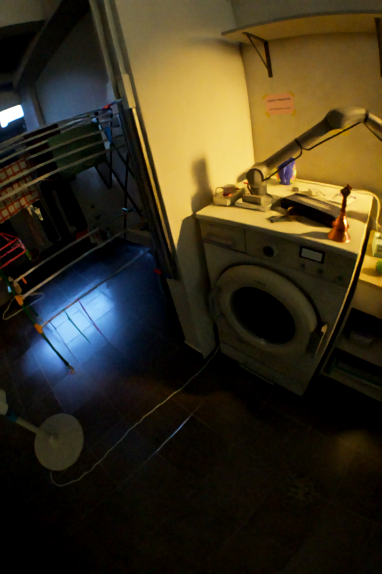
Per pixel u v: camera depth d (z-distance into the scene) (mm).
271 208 807
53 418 1238
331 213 624
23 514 726
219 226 851
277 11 551
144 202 876
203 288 1200
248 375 1340
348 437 893
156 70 580
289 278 777
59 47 1449
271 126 986
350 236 590
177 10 498
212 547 627
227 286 957
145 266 2486
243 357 1324
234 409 1190
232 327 1118
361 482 689
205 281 1193
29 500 806
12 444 1100
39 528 675
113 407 1308
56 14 880
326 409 1053
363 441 846
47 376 1552
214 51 696
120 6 381
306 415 1061
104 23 438
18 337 1954
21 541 581
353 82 598
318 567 430
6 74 1782
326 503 673
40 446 1074
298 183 989
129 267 2533
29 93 2230
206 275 1182
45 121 2581
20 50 1391
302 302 741
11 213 983
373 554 374
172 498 851
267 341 1019
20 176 878
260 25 517
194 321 1242
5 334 2021
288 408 1121
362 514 561
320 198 824
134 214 2403
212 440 1073
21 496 818
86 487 908
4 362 1713
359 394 1052
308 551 512
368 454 783
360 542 453
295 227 675
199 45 637
